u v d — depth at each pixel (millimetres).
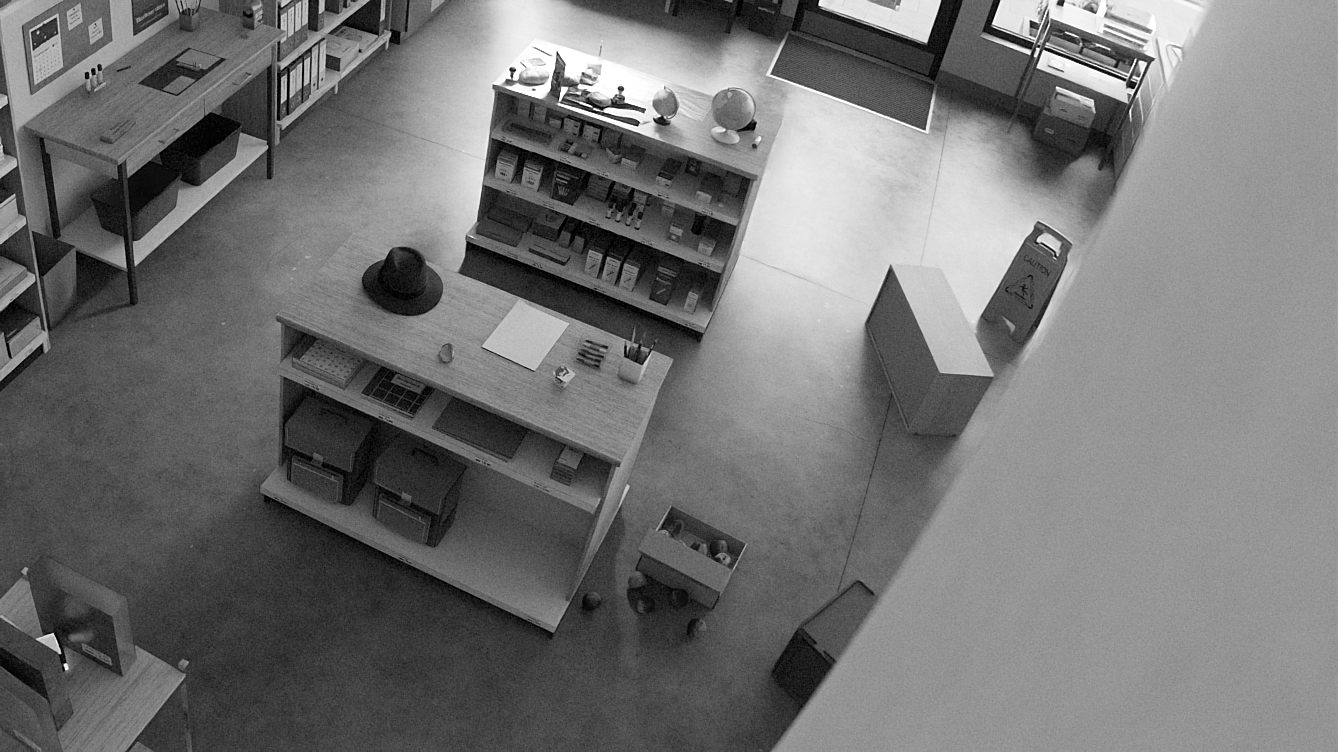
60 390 5228
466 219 6117
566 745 3893
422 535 4350
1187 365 228
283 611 4353
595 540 4125
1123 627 230
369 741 3939
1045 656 268
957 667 330
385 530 4479
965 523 385
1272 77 210
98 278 5797
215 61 5579
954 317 4909
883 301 5293
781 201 6253
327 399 4720
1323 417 169
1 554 4559
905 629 410
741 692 4004
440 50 7469
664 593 4353
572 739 3909
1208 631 195
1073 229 6098
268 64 5862
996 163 6607
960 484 441
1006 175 6508
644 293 5485
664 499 4701
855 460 4818
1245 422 197
